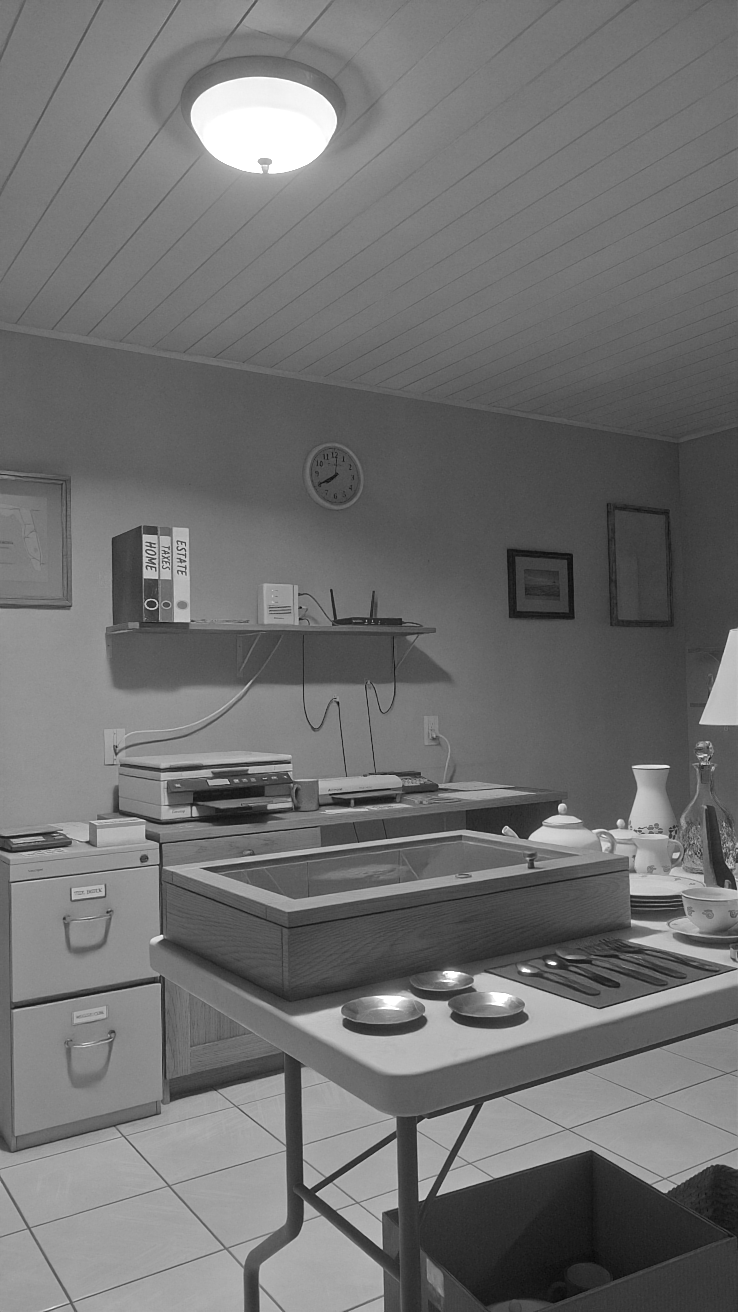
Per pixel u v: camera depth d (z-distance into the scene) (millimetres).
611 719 4499
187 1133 2535
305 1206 2162
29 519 3134
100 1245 2028
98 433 3280
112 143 2126
